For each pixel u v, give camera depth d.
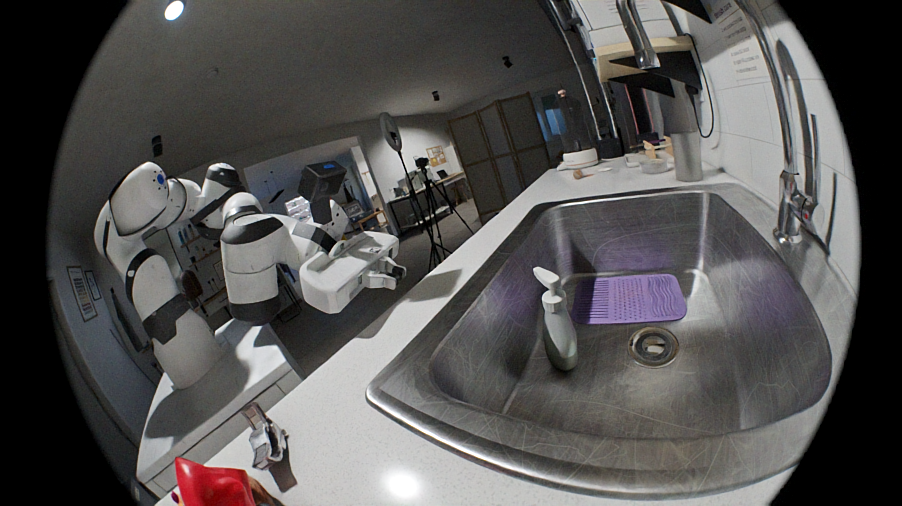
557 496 0.075
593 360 0.317
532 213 0.513
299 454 0.131
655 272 0.423
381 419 0.161
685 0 0.139
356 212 6.473
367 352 0.253
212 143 1.838
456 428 0.137
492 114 2.966
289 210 7.648
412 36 1.903
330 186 0.332
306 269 0.292
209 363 0.262
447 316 0.271
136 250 0.188
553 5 0.413
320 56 1.615
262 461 0.098
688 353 0.232
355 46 1.716
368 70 2.342
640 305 0.365
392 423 0.156
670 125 0.721
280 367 0.239
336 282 0.293
